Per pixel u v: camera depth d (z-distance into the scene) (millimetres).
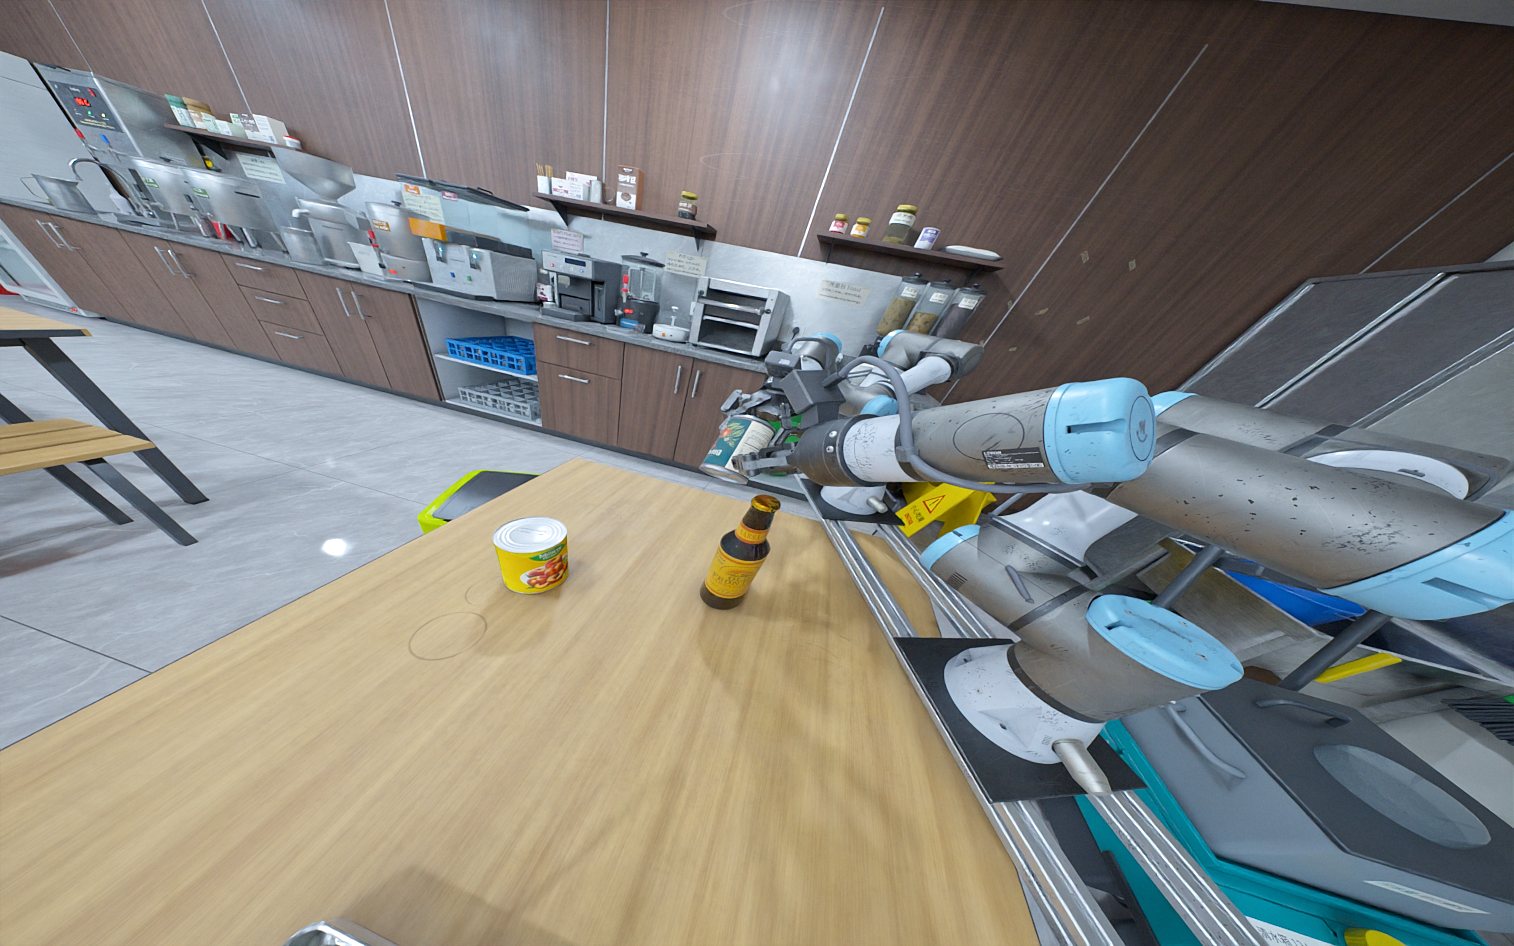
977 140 1452
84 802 236
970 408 194
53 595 923
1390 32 1116
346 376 2330
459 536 512
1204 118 1292
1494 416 1048
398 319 1962
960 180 1532
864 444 244
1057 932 260
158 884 213
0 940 189
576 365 1872
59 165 2322
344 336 2128
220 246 1926
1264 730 609
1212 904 275
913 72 1386
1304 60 1178
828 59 1416
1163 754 672
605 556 529
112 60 2041
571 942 222
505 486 1067
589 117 1696
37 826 224
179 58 1955
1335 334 1303
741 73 1494
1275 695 689
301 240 1892
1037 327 1777
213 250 1976
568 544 538
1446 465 213
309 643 348
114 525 1139
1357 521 145
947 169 1521
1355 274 1320
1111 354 1772
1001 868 292
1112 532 1797
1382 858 461
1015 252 1629
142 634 881
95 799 238
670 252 1951
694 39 1468
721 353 1775
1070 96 1332
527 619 414
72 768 248
